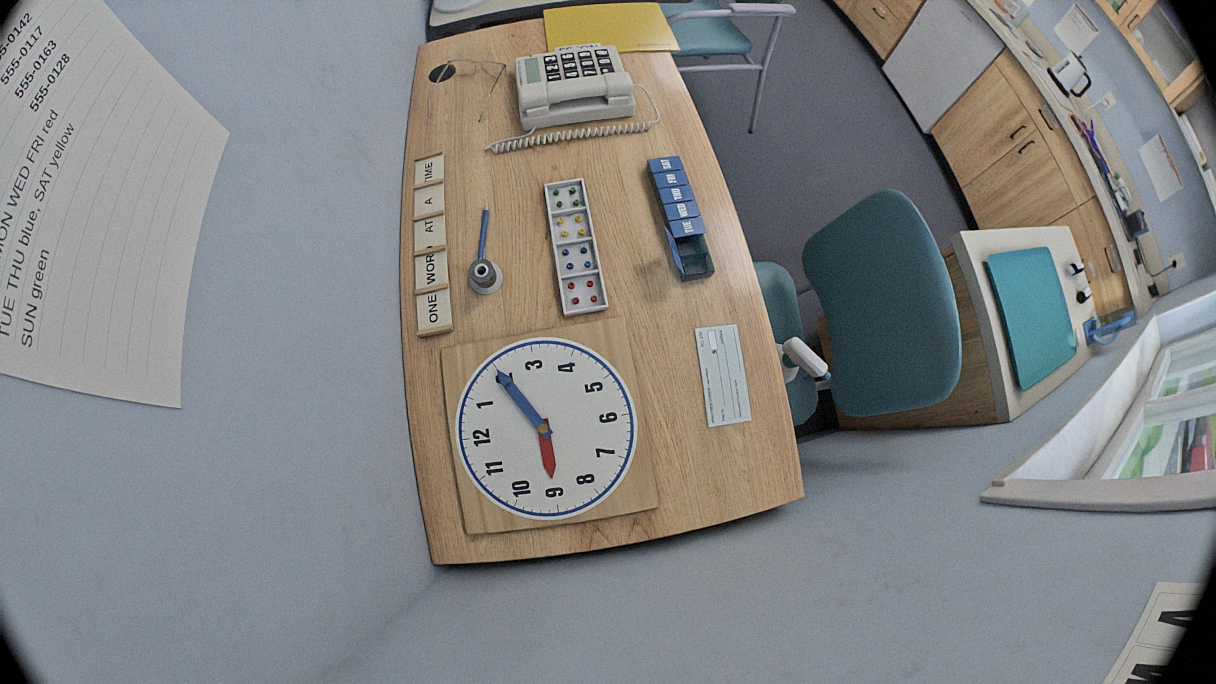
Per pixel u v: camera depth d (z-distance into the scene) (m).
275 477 0.262
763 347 0.585
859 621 0.215
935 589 0.201
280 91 0.299
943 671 0.114
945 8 1.006
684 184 0.621
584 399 0.558
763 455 0.547
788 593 0.306
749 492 0.534
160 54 0.122
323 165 0.403
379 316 0.534
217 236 0.228
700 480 0.540
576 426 0.550
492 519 0.519
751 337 0.589
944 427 0.686
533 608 0.391
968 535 0.247
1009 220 1.140
